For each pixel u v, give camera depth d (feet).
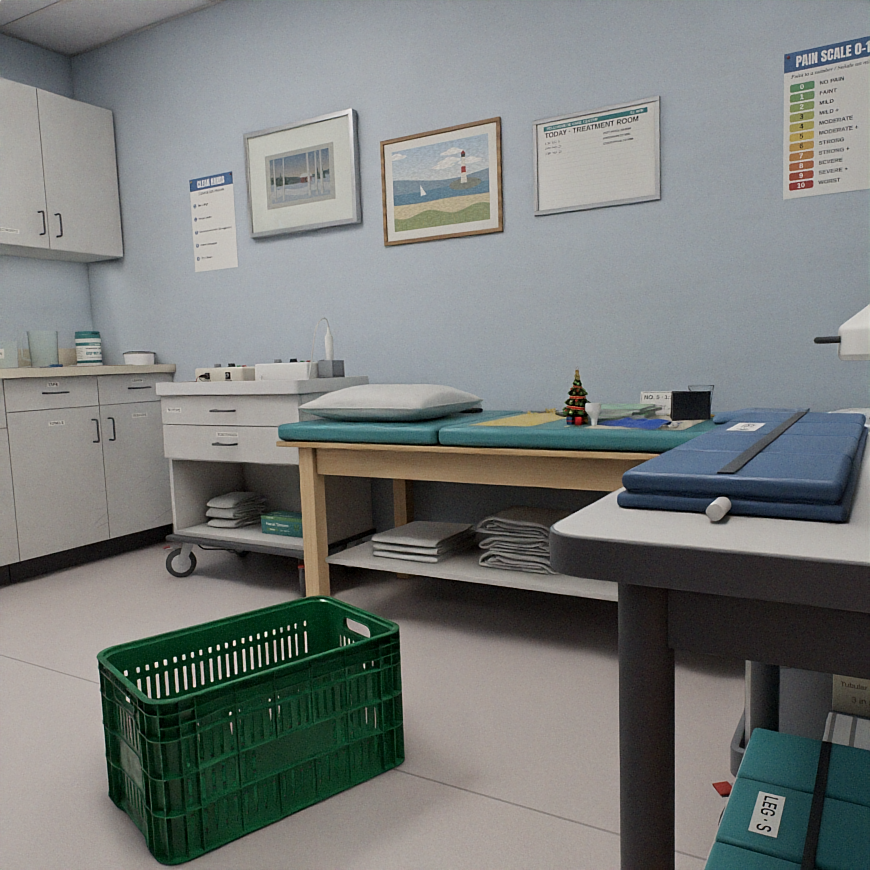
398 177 10.020
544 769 5.375
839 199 7.538
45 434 10.734
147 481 12.237
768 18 7.679
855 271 7.535
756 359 8.079
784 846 2.791
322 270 10.835
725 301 8.172
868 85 7.309
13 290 12.287
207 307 12.052
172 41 11.815
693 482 1.862
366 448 7.860
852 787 3.149
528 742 5.758
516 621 8.394
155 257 12.525
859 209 7.462
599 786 5.141
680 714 6.119
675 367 8.511
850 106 7.401
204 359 12.210
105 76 12.660
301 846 4.610
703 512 1.859
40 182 11.538
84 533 11.296
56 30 12.034
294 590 9.823
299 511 11.152
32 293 12.560
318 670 5.049
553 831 4.672
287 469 11.181
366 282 10.478
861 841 2.805
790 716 4.704
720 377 8.282
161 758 4.398
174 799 4.490
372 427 7.825
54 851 4.643
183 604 9.399
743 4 7.779
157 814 4.469
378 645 5.307
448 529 8.835
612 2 8.428
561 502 9.376
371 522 10.512
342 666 5.164
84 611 9.258
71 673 7.371
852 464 2.288
